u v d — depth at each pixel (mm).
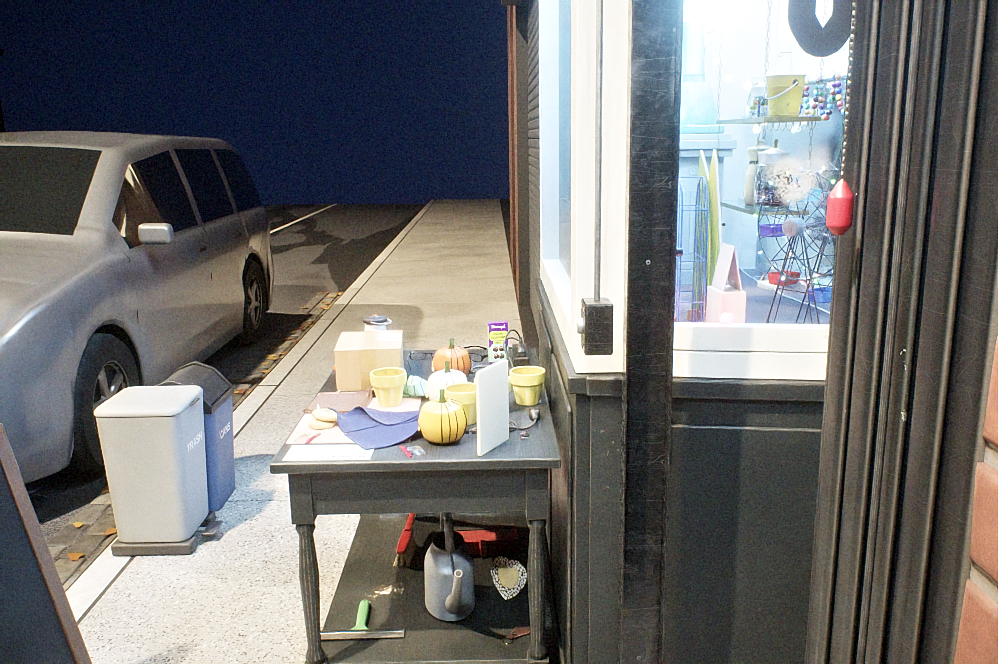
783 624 2001
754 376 1891
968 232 442
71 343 3910
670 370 1729
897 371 505
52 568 2159
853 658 591
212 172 6359
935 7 456
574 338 1971
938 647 479
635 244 1706
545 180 3119
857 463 563
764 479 1928
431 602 2454
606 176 1857
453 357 2643
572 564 2131
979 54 421
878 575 535
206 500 3477
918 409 480
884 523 526
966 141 431
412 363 2912
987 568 433
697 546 1988
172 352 5112
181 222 5487
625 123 1832
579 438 1992
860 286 554
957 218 440
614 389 1923
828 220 542
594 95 1818
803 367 1871
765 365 1882
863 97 546
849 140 566
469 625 2413
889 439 517
